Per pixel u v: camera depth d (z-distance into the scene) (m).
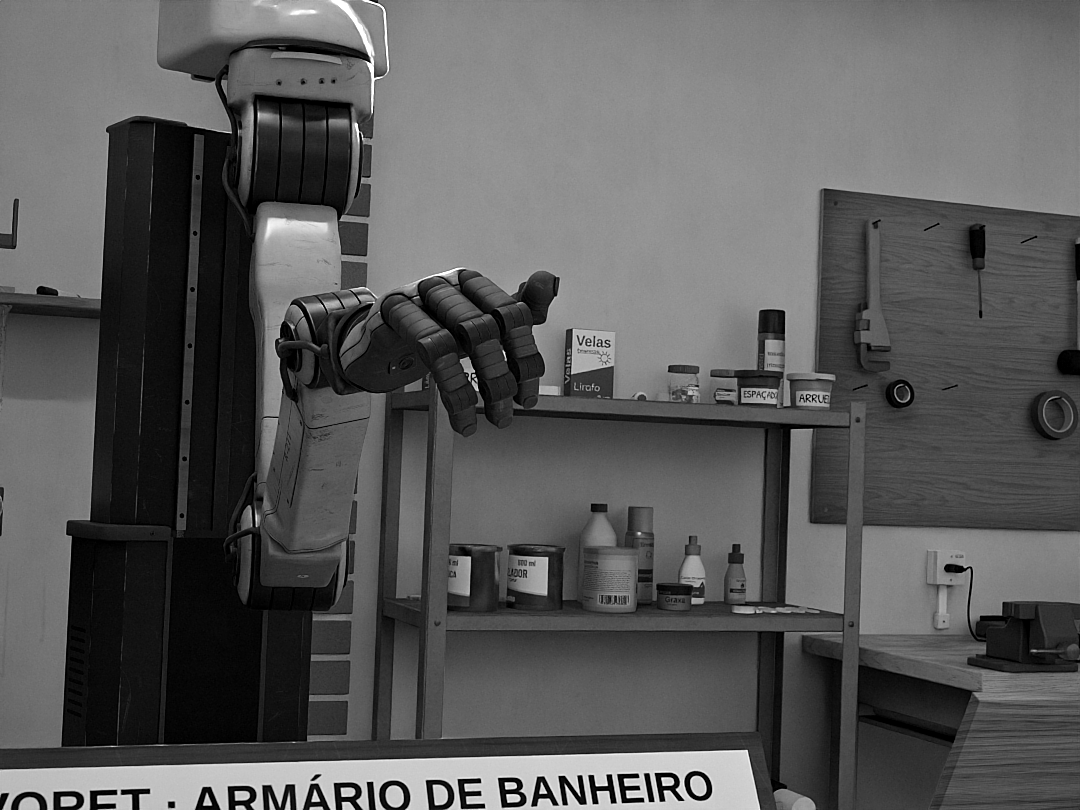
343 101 1.642
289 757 0.739
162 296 1.729
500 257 3.328
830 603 3.578
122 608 1.696
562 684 3.354
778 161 3.558
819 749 3.560
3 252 2.990
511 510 3.323
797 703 3.544
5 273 2.990
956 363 3.688
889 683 3.328
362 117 1.668
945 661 3.108
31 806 0.690
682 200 3.475
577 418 3.361
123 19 3.075
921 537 3.664
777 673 3.501
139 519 1.712
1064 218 3.801
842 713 3.190
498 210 3.328
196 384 1.751
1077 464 3.798
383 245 3.242
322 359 1.213
